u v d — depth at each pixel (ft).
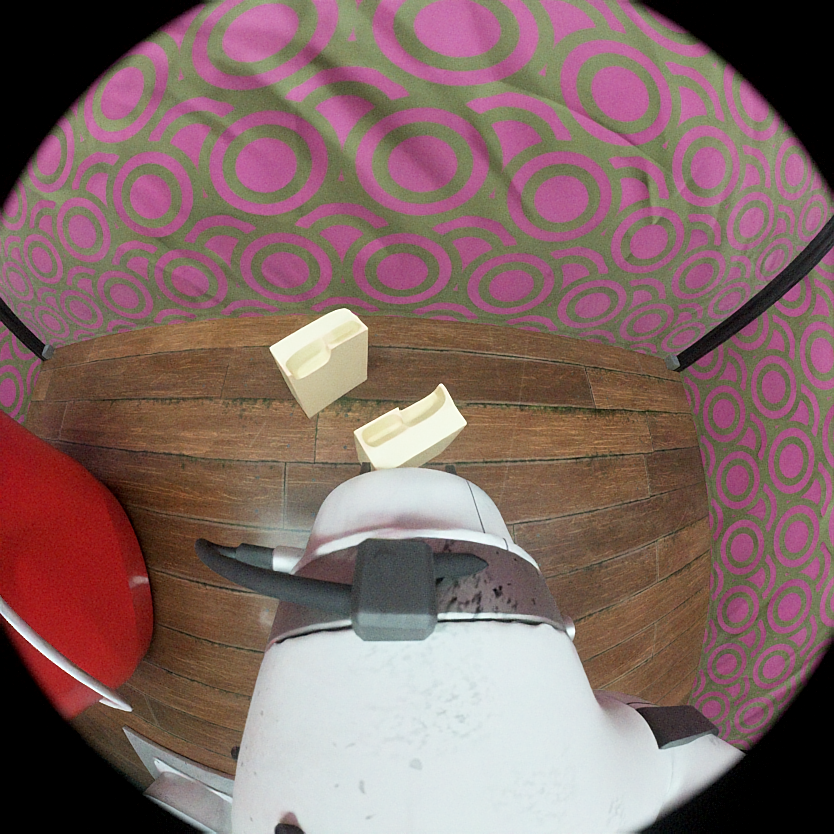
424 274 0.754
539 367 0.957
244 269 0.649
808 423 0.378
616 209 0.488
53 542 0.174
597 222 0.540
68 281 0.377
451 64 0.226
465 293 0.832
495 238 0.632
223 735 0.345
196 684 0.411
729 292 0.625
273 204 0.485
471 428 0.835
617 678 0.598
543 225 0.579
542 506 0.789
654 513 0.847
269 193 0.454
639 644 0.654
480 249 0.669
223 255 0.584
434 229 0.610
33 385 0.496
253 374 0.777
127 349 0.711
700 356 0.989
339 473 0.730
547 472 0.829
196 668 0.438
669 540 0.820
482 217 0.573
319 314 0.882
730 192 0.276
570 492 0.819
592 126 0.301
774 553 0.453
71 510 0.268
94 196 0.218
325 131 0.345
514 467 0.816
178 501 0.610
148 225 0.400
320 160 0.407
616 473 0.872
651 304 0.802
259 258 0.626
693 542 0.836
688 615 0.710
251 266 0.645
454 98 0.297
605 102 0.235
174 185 0.339
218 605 0.540
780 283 0.416
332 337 0.607
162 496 0.601
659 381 1.090
